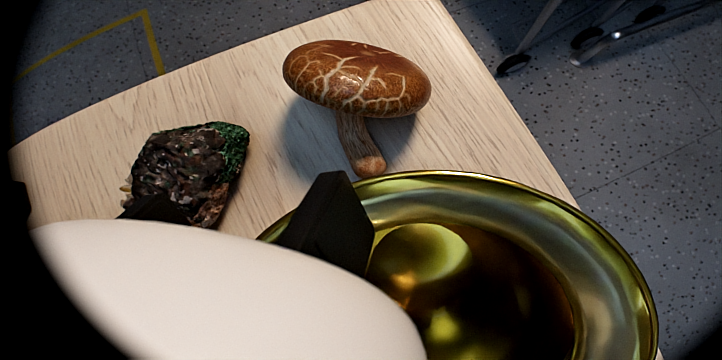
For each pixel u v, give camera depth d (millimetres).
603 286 77
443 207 83
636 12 1272
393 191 80
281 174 181
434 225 172
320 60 139
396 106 141
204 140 149
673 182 1102
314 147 184
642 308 72
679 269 1027
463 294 163
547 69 1209
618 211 1080
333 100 134
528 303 139
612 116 1163
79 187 178
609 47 1232
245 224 174
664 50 1230
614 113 1166
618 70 1208
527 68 1210
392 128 187
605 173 1113
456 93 192
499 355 129
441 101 191
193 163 145
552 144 1139
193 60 1224
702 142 1138
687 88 1190
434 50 199
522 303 142
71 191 178
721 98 1180
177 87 194
